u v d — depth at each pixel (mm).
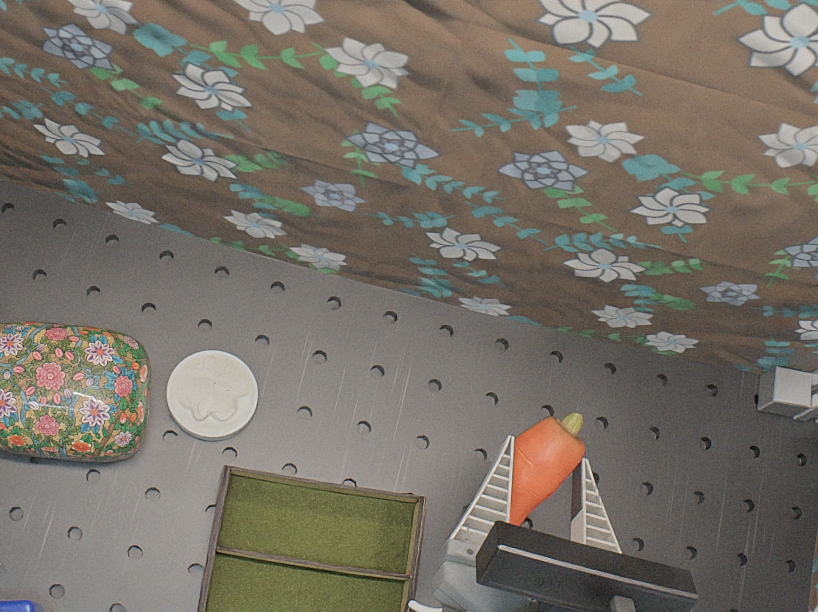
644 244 744
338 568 764
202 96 713
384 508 816
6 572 752
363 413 864
